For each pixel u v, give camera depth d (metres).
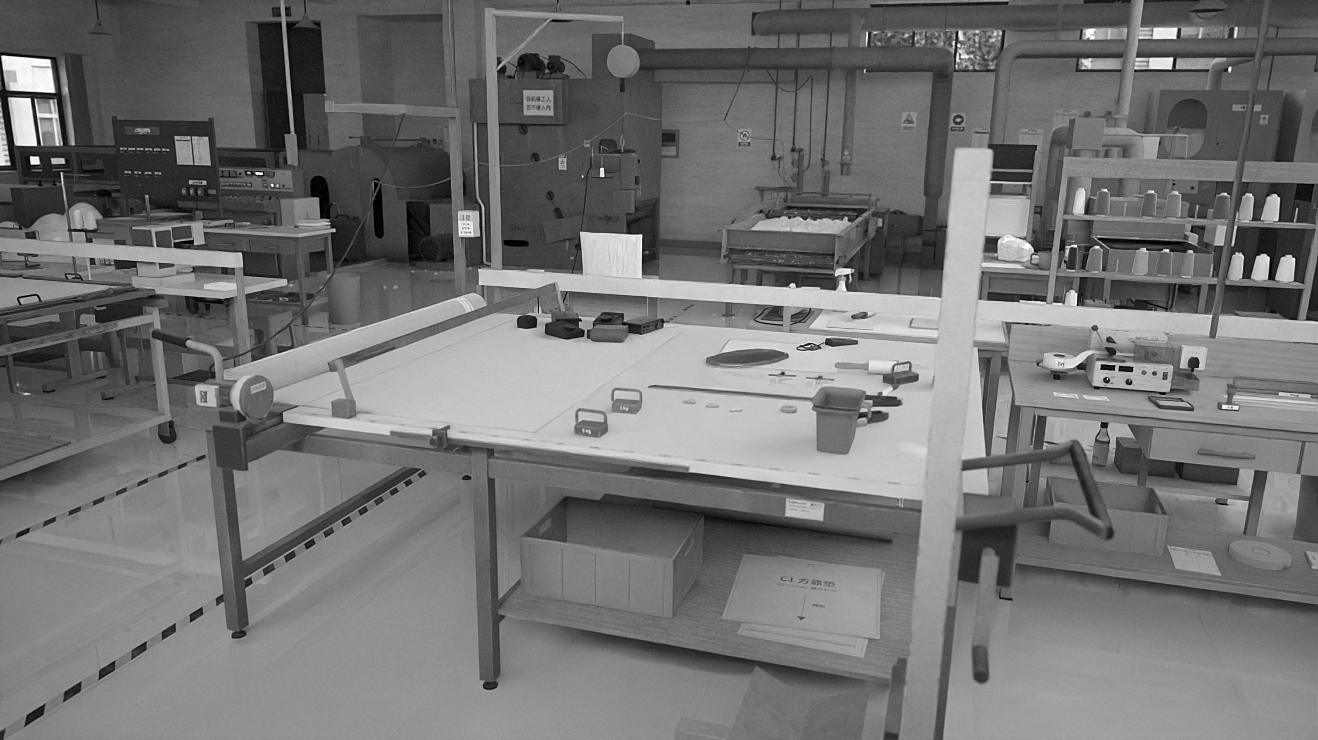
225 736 2.668
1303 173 3.697
